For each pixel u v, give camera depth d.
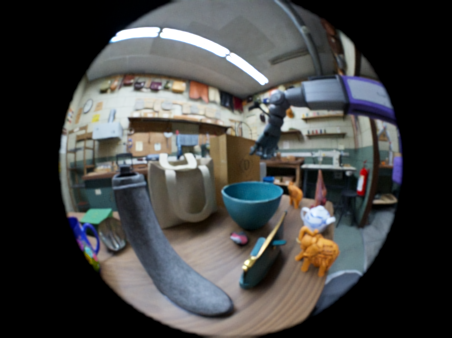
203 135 2.239
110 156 0.965
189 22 0.364
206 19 0.376
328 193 1.538
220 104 2.536
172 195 0.244
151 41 0.442
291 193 0.403
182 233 0.255
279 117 0.307
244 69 1.671
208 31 0.637
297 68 1.317
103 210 0.161
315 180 1.782
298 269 0.107
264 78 1.895
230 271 0.137
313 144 1.769
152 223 0.108
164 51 0.809
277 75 1.739
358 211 0.631
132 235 0.077
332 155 1.262
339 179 1.350
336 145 1.369
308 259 0.099
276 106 0.294
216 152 0.460
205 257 0.175
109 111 0.806
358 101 0.080
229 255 0.184
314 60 0.775
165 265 0.076
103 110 0.688
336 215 0.999
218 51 1.091
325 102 0.171
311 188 1.850
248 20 0.420
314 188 1.796
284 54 1.021
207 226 0.304
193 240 0.231
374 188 0.355
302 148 1.973
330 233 0.164
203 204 0.378
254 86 2.329
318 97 0.179
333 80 0.122
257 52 1.134
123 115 1.057
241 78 2.006
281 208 0.390
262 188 0.380
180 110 1.851
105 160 0.886
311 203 0.374
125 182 0.089
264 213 0.229
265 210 0.226
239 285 0.093
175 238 0.227
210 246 0.214
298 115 1.924
